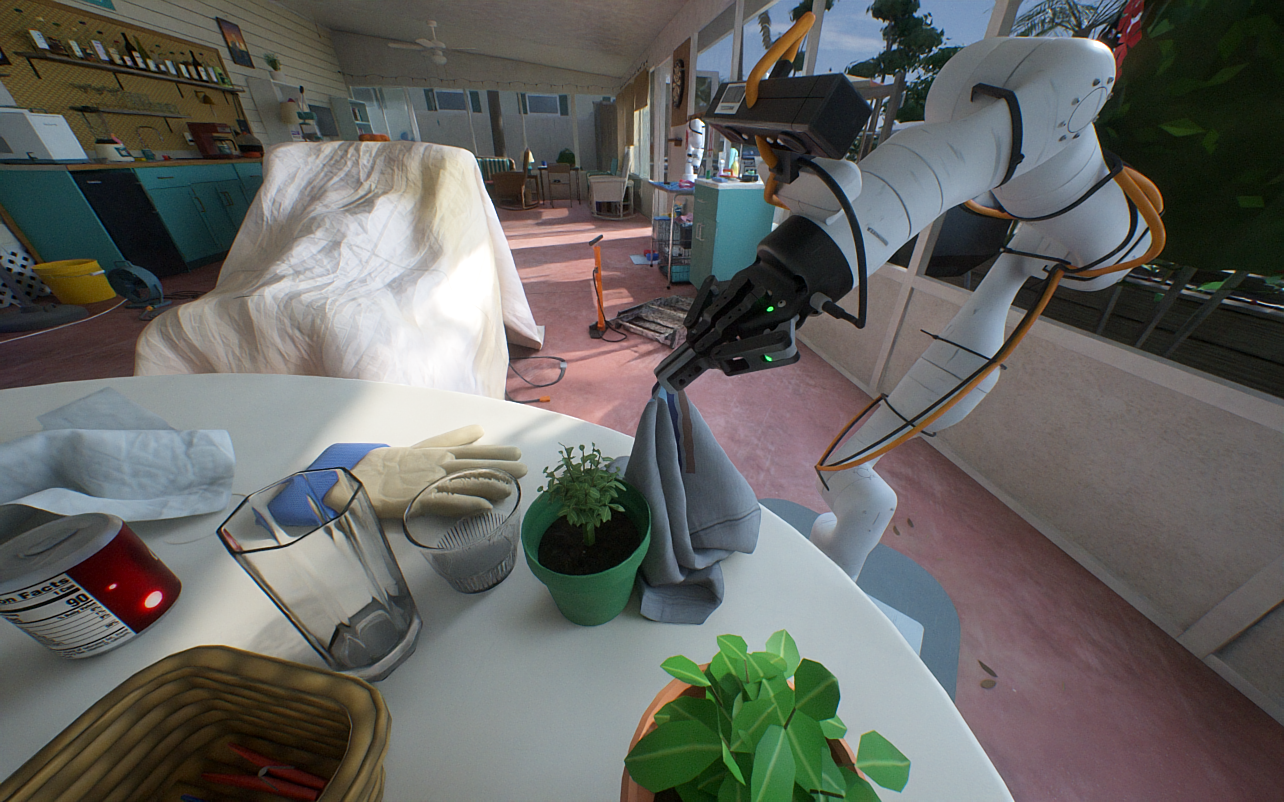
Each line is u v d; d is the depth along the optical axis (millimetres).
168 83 4233
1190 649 995
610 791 244
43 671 294
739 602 348
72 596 279
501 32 6214
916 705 285
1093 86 247
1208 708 894
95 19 3606
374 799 227
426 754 258
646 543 300
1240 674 923
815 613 341
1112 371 1108
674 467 335
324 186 1549
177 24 4425
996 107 255
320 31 7169
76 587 279
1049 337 1233
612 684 293
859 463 517
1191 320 1398
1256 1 974
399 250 1410
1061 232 389
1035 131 260
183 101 4385
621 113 8407
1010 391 1377
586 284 3623
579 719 275
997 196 367
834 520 684
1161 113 1154
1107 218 379
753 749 139
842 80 186
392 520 418
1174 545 1020
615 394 2001
